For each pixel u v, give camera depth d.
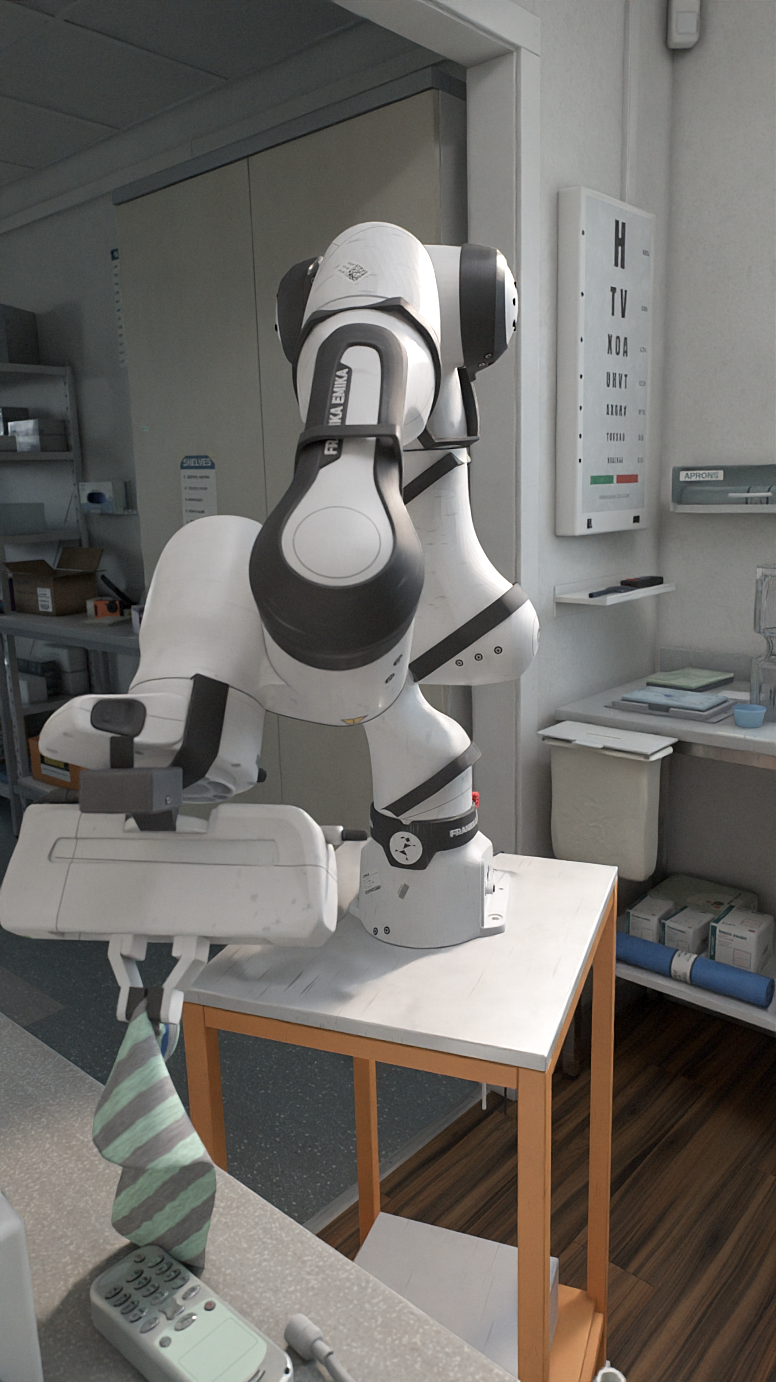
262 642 0.621
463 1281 1.273
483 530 1.928
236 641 0.606
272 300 2.238
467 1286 1.265
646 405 2.108
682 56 2.109
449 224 1.932
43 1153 0.685
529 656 0.988
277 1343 0.528
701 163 2.122
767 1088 2.162
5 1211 0.475
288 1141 2.033
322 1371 0.511
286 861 0.547
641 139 2.060
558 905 1.133
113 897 0.556
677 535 2.309
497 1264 1.299
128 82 3.019
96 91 3.080
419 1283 1.272
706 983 1.984
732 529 2.218
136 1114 0.508
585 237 1.851
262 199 2.203
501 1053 0.855
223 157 2.255
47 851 0.576
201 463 2.512
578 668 2.127
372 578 0.521
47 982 2.717
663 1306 1.605
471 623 0.963
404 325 0.697
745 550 2.206
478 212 1.809
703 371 2.199
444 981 0.969
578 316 1.869
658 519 2.327
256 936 0.536
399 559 0.532
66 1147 0.690
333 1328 0.536
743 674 2.242
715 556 2.256
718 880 2.394
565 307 1.882
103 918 0.552
